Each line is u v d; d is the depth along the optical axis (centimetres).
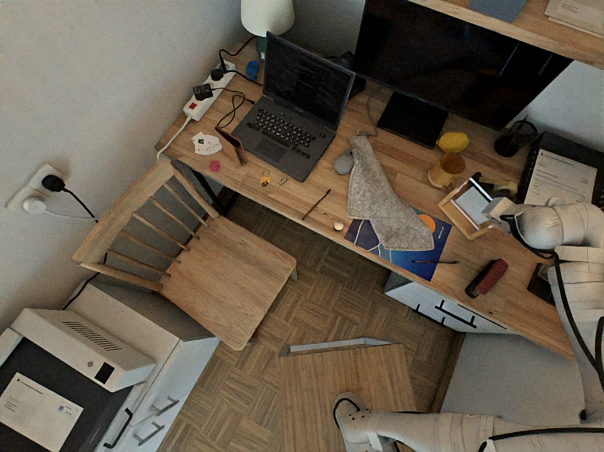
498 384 111.2
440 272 91.4
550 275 46.7
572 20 59.7
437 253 93.3
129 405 88.8
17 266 82.1
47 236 86.2
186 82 108.3
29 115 68.0
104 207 100.5
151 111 99.8
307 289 162.9
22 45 61.1
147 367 89.9
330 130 107.9
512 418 97.9
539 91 79.9
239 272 120.2
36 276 89.0
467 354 139.4
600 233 43.5
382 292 162.6
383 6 79.6
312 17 110.2
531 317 87.3
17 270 82.6
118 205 83.7
